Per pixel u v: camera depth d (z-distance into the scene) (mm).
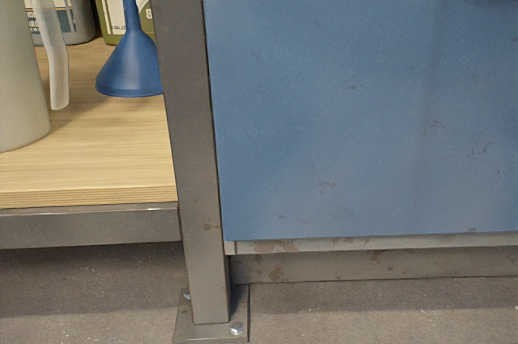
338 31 363
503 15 361
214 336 515
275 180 424
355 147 410
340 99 389
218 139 403
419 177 425
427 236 479
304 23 359
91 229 466
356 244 482
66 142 545
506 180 429
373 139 406
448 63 377
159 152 516
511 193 435
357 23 360
